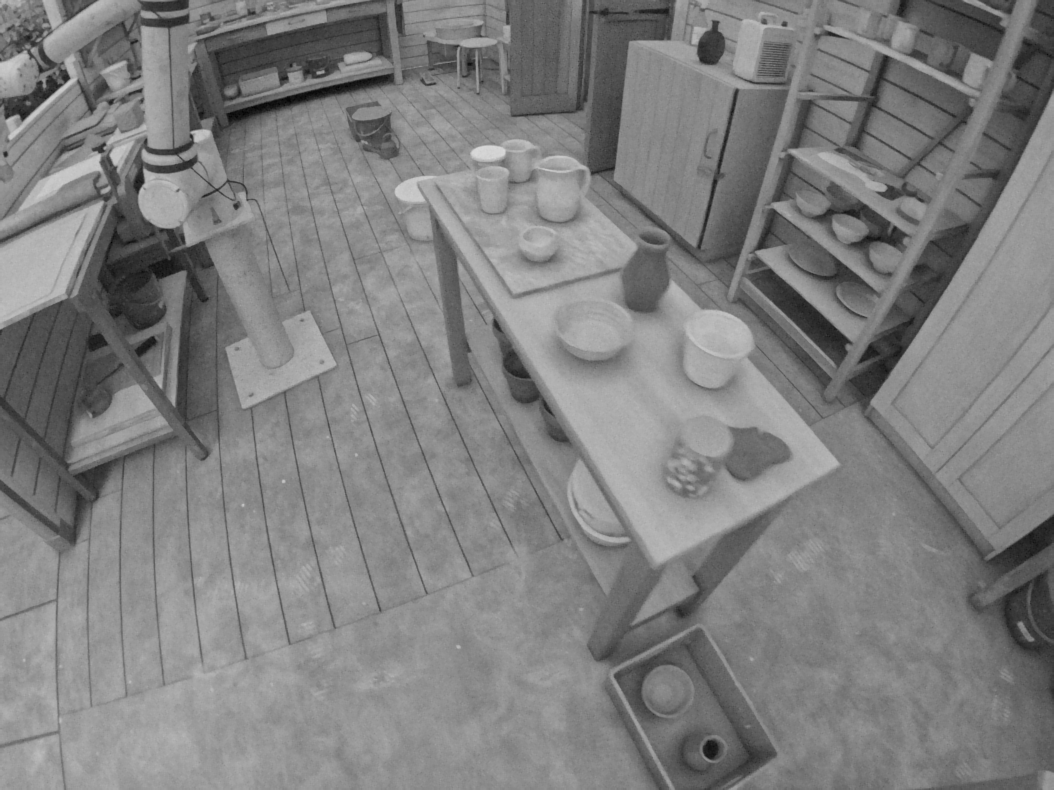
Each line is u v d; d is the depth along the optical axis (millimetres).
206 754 1107
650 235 924
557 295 1030
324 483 1663
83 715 1107
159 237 1515
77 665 1197
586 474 1231
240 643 1313
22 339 1413
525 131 3497
